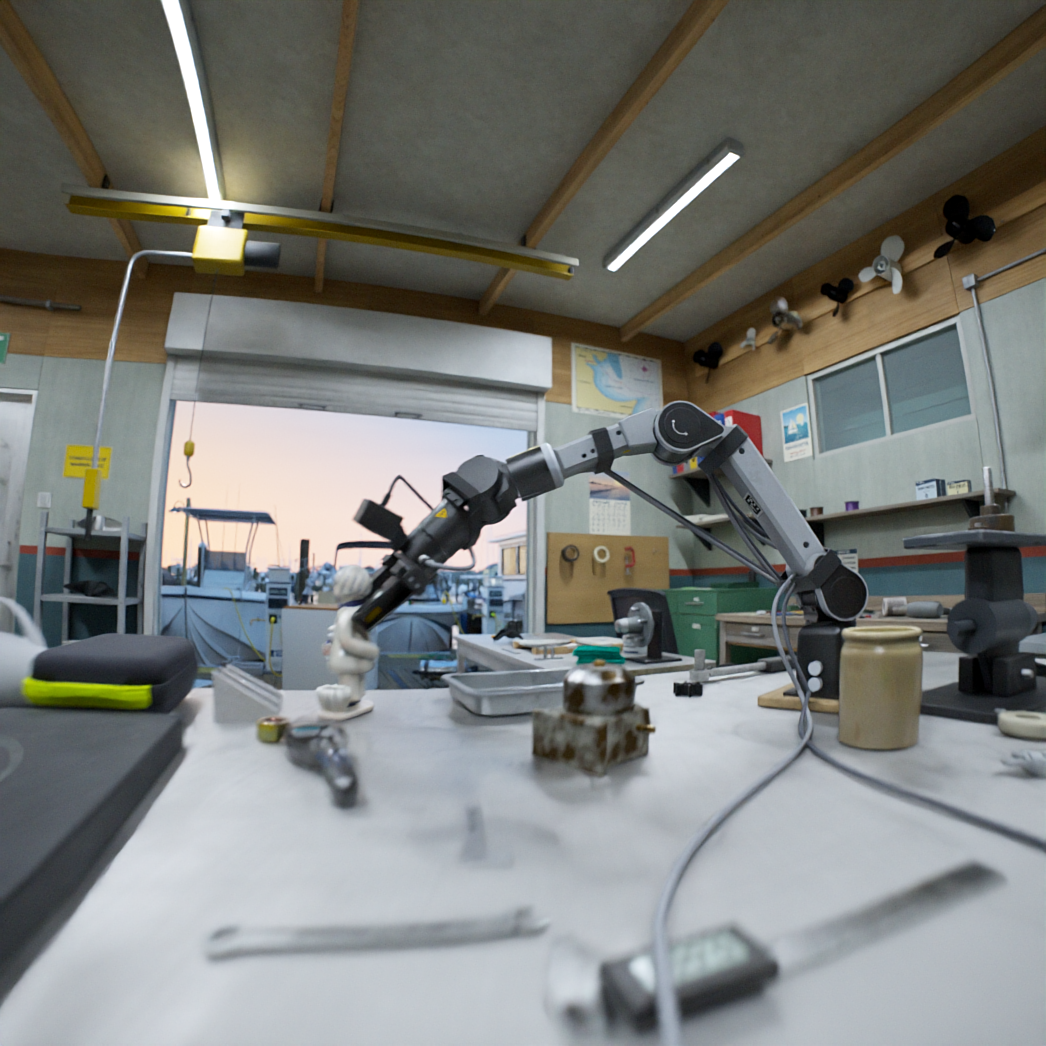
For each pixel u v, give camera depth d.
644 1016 0.145
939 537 0.526
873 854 0.253
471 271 3.543
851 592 0.620
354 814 0.335
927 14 1.556
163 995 0.154
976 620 0.532
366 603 0.630
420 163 2.485
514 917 0.216
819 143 2.193
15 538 2.667
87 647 0.462
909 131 1.944
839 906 0.210
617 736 0.453
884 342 2.763
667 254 3.286
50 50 1.678
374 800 0.363
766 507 0.663
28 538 2.696
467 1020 0.154
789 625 2.647
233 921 0.198
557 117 2.189
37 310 2.820
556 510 3.972
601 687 0.459
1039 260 1.963
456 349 3.623
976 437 2.258
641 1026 0.144
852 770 0.375
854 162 2.222
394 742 0.515
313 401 3.376
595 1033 0.146
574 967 0.180
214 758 0.413
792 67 1.806
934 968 0.166
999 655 0.551
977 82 1.689
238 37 1.679
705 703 0.692
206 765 0.393
